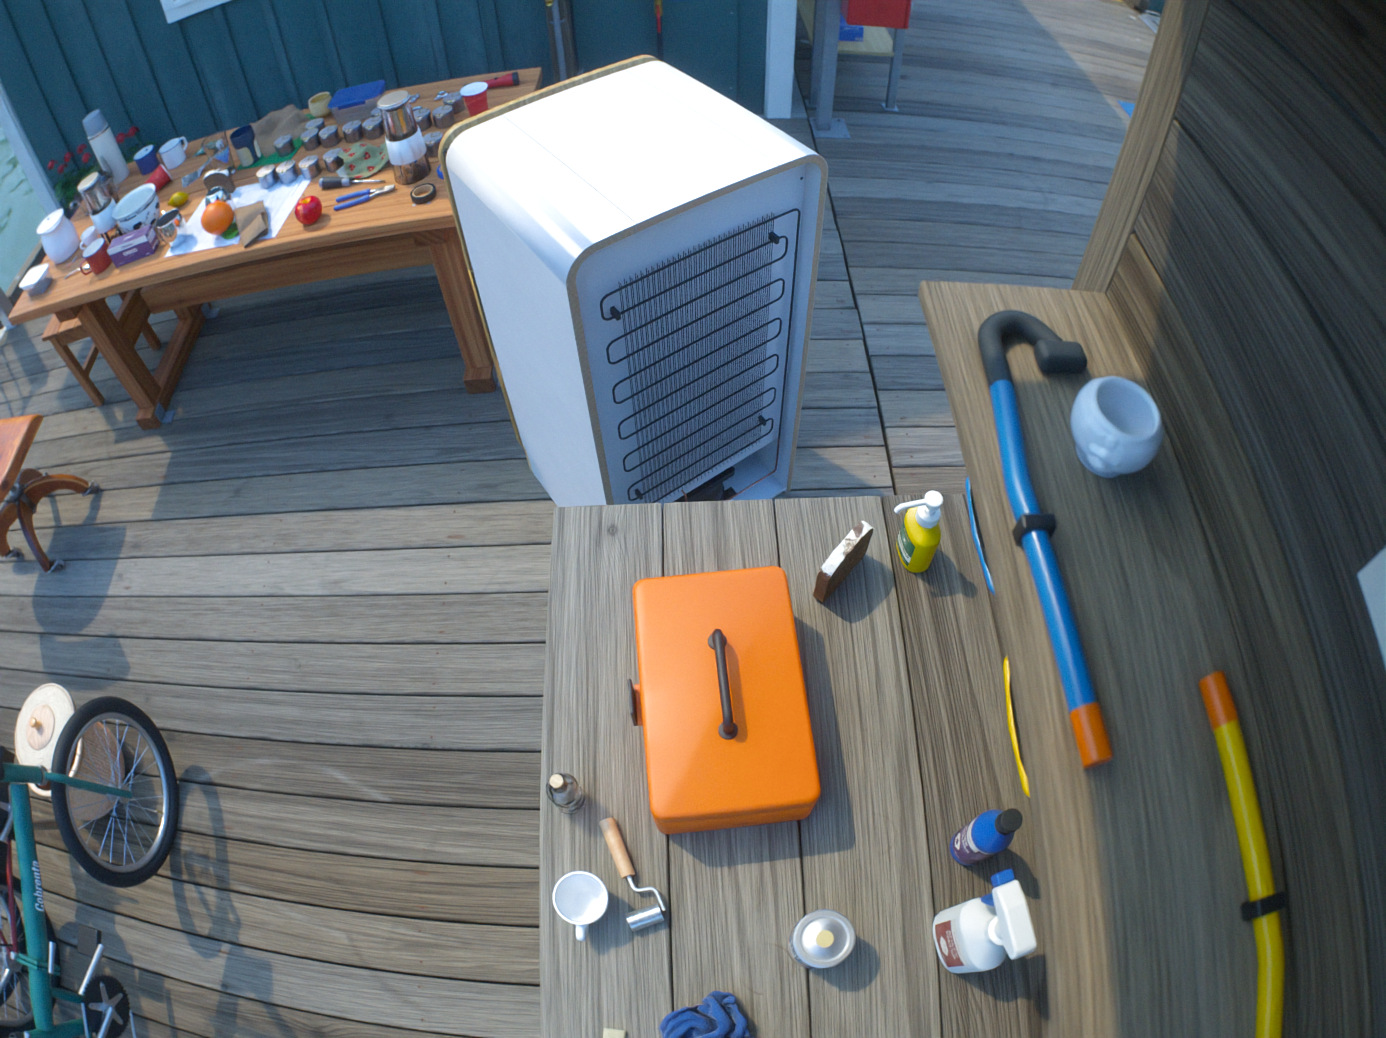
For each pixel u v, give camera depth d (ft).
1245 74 1.426
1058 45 13.165
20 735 5.170
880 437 7.813
